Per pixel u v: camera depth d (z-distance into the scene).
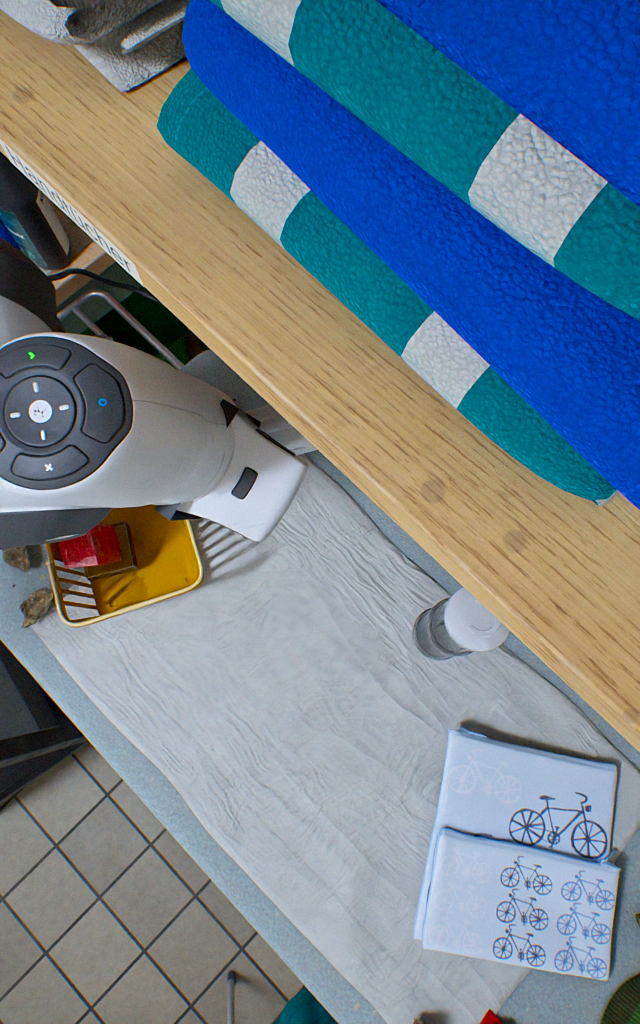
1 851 1.365
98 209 0.272
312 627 0.658
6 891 1.344
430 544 0.245
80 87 0.289
